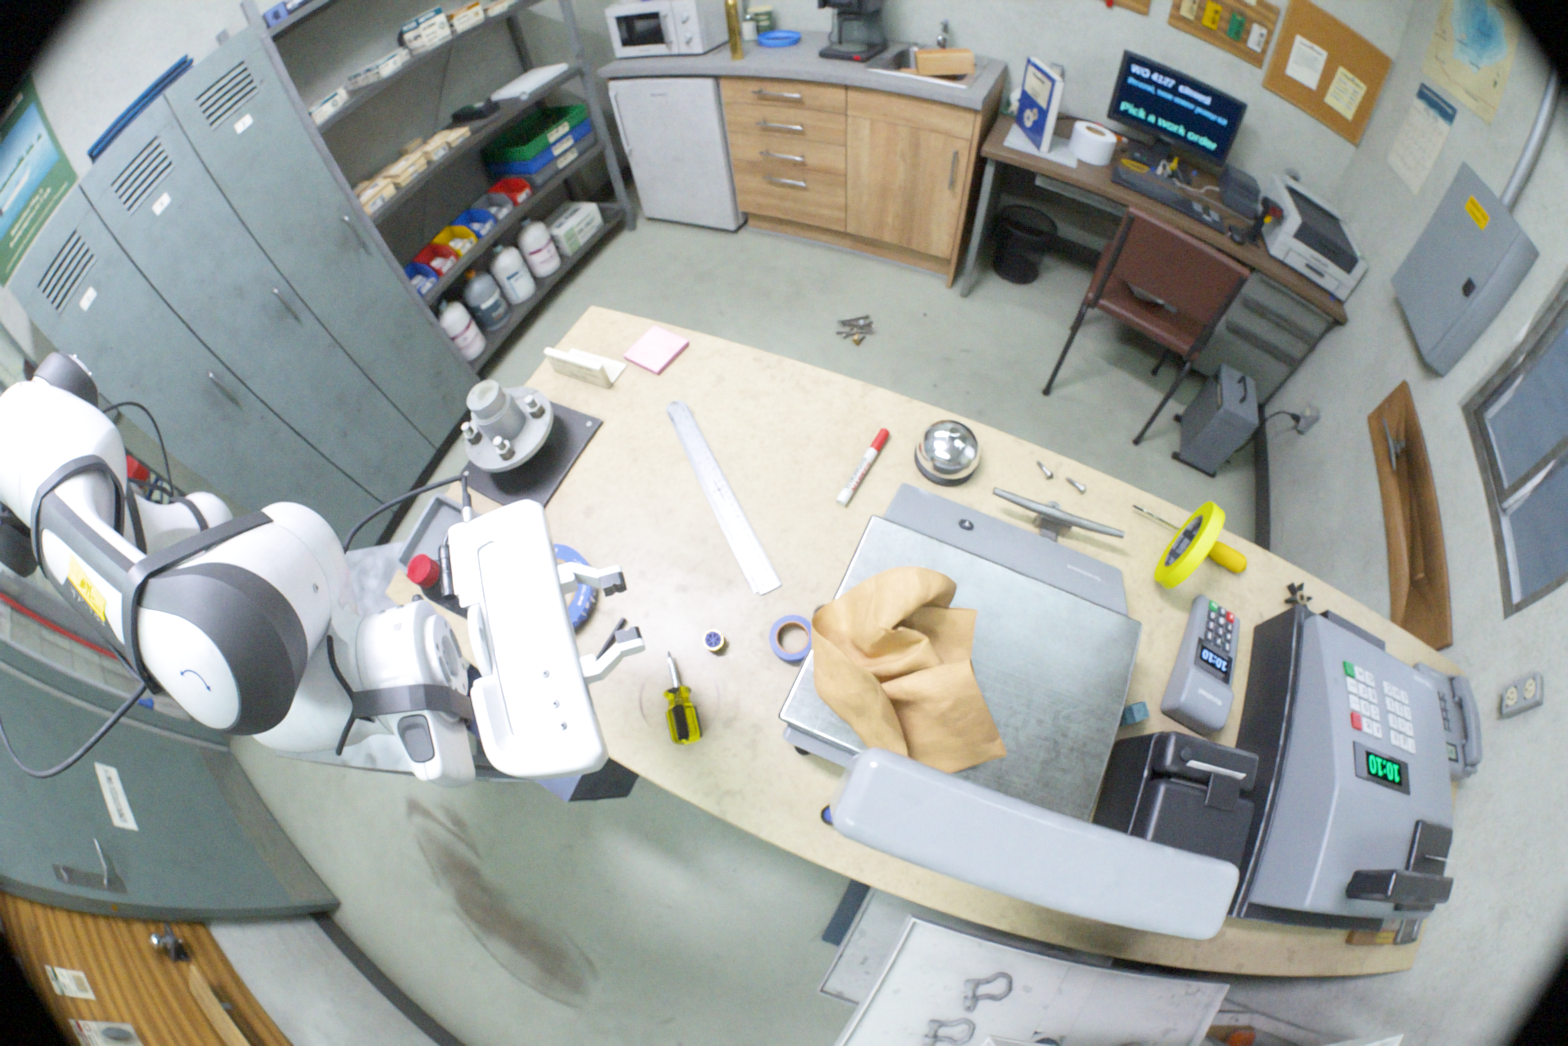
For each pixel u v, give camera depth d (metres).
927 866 0.164
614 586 0.377
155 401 0.722
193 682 0.148
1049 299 2.138
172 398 0.775
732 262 2.322
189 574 0.155
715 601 0.648
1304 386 1.428
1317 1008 0.407
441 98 1.468
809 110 1.681
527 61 1.675
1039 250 2.136
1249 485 1.693
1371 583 0.887
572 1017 1.087
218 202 0.683
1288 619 0.498
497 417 0.646
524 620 0.337
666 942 1.209
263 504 1.184
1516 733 0.261
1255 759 0.395
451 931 1.192
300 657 0.212
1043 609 0.512
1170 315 1.454
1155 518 0.642
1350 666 0.397
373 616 0.300
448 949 1.162
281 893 0.971
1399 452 0.830
